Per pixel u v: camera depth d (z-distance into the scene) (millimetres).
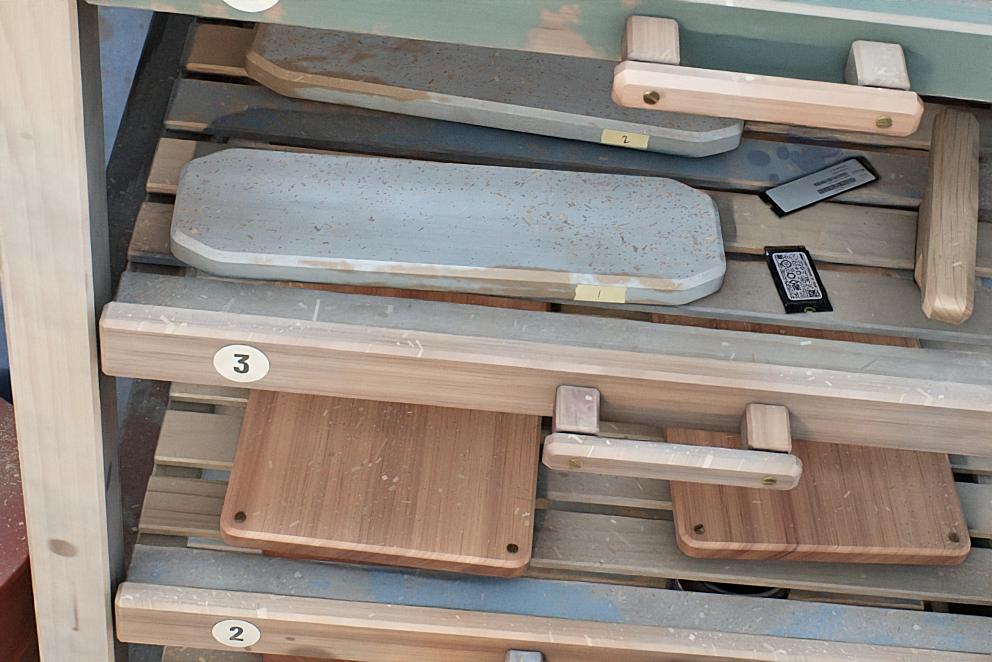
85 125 859
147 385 1266
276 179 1024
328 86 1095
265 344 936
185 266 1002
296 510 1141
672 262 1016
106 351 940
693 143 1102
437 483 1171
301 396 1209
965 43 805
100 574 1080
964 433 978
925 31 801
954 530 1198
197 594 1097
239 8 795
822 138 1153
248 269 982
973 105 1462
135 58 1500
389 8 795
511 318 996
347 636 1106
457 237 1008
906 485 1221
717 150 1113
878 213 1100
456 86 1104
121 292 973
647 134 1100
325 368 948
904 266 1074
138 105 1117
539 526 1194
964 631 1177
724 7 793
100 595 1093
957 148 1085
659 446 931
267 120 1089
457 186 1039
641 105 773
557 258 1007
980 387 974
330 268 984
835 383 962
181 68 1120
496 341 953
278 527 1130
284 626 1099
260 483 1153
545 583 1162
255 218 999
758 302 1031
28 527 1053
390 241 999
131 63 1503
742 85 769
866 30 801
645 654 1116
